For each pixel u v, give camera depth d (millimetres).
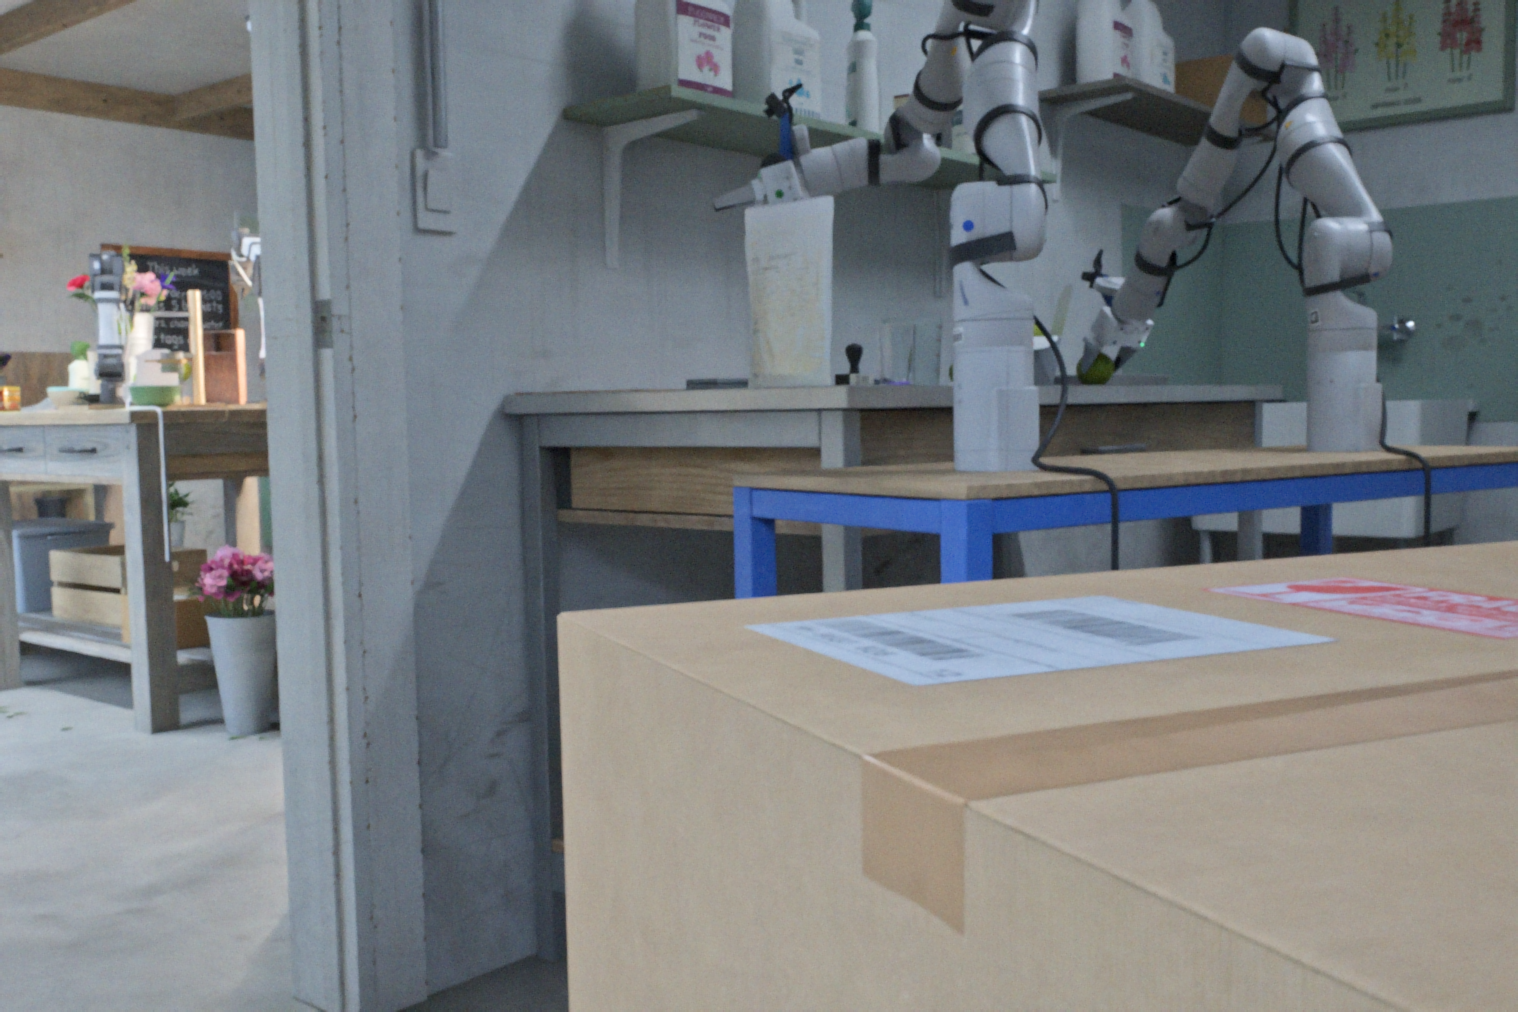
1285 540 4293
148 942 2401
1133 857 340
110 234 7933
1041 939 358
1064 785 403
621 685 667
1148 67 3589
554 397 2142
